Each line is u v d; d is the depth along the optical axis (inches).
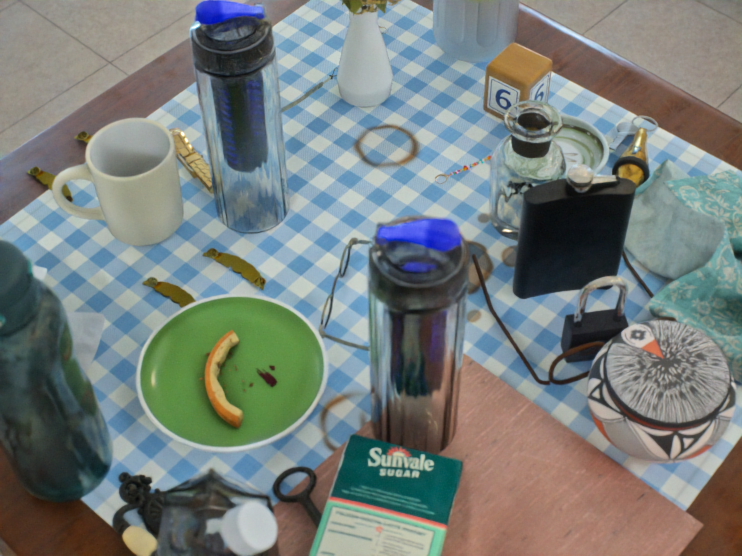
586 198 38.32
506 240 43.62
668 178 44.71
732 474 37.14
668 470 37.31
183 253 43.56
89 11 100.34
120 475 37.46
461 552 35.58
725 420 36.08
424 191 45.27
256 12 37.82
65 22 99.49
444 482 35.35
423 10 52.30
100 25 99.05
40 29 99.01
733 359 38.71
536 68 45.99
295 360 39.98
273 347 40.35
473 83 49.14
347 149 46.80
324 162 46.37
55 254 43.67
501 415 38.68
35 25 99.39
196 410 38.79
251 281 42.55
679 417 35.30
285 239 43.88
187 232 44.21
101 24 99.13
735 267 40.19
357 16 45.28
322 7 52.59
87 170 41.78
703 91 92.24
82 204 45.26
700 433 35.68
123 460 38.01
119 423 38.92
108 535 36.30
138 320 41.63
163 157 43.66
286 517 36.48
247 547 28.95
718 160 46.06
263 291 42.35
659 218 43.72
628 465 37.48
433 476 35.47
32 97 93.47
